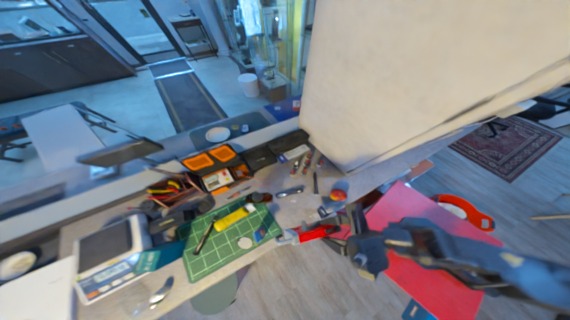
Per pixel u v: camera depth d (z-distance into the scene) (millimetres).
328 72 366
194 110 2285
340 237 1313
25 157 1798
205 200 584
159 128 2074
